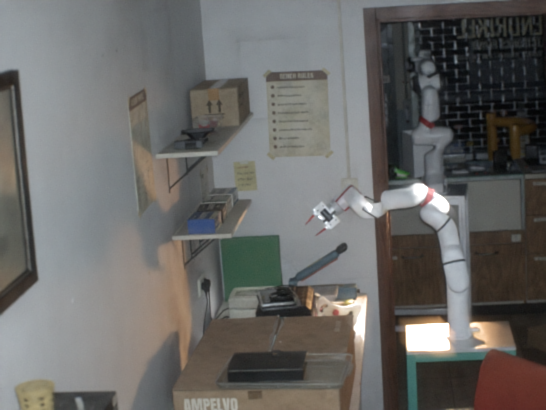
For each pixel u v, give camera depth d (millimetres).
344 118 5600
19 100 2689
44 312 2915
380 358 5842
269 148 5677
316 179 5686
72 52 3284
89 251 3375
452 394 6218
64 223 3133
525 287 7442
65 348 3081
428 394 6247
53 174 3052
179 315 4686
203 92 5006
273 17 5545
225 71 5622
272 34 5562
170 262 4558
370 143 5623
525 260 7406
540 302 7503
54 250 3029
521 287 7426
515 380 4042
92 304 3377
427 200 4958
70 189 3207
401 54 10061
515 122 9153
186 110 5065
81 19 3394
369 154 5634
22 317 2741
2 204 2595
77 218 3264
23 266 2729
